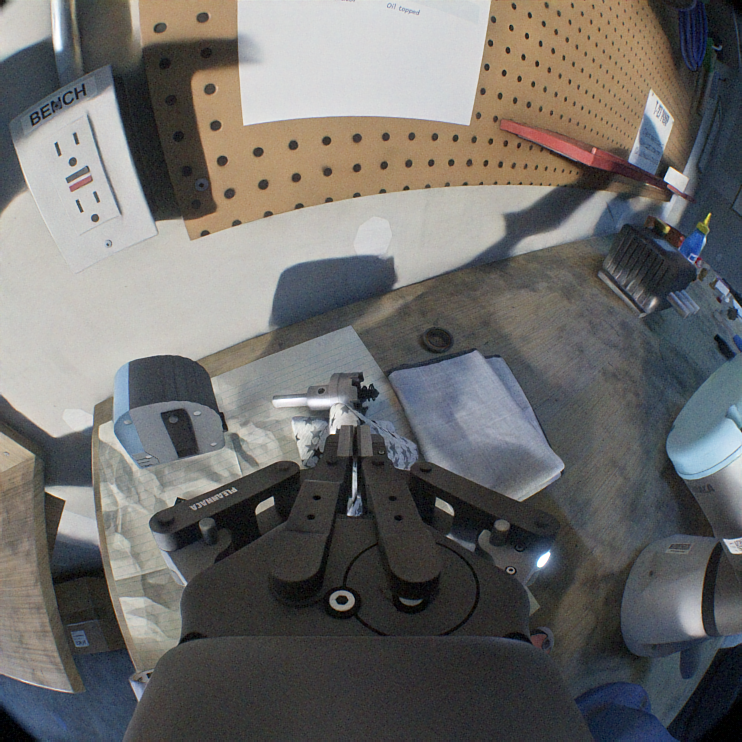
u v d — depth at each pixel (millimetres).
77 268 124
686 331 365
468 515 83
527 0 104
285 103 141
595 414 258
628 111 249
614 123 263
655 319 375
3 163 59
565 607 145
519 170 276
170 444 183
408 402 252
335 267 300
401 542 59
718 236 972
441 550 65
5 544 116
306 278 292
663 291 314
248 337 309
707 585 68
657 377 291
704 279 569
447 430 238
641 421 250
